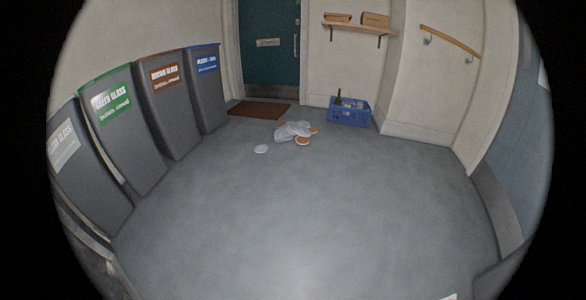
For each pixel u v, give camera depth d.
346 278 0.363
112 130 0.331
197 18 0.960
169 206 0.544
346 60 1.295
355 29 0.995
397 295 0.254
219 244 0.453
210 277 0.324
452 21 0.479
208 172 0.788
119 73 0.308
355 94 1.462
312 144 1.055
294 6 1.163
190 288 0.255
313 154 0.963
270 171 0.829
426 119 0.996
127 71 0.353
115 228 0.264
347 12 1.021
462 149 0.827
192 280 0.288
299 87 1.682
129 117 0.431
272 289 0.331
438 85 0.812
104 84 0.236
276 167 0.858
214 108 1.140
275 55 1.529
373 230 0.521
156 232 0.400
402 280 0.302
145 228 0.389
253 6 1.223
